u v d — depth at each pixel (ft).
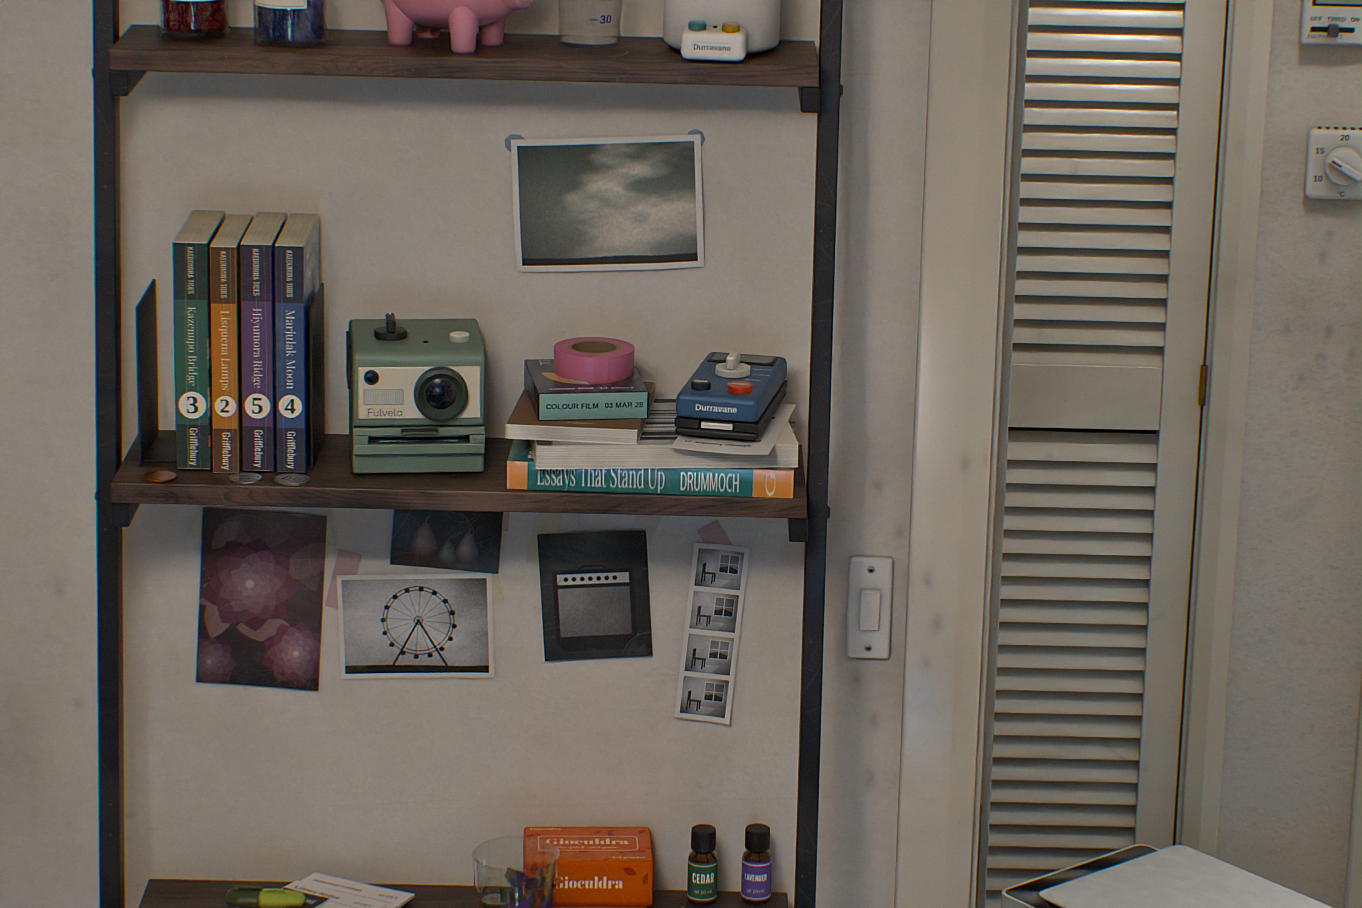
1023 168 14.412
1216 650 14.904
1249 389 14.654
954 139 9.236
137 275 9.384
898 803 9.781
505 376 9.463
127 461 9.141
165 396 9.474
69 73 9.236
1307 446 14.722
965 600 9.588
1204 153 14.388
